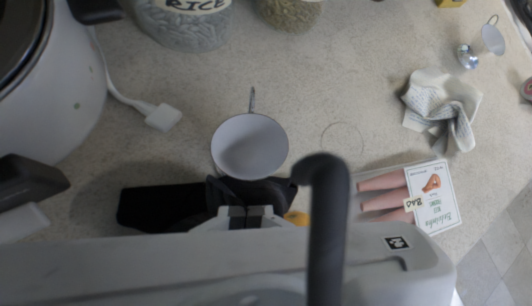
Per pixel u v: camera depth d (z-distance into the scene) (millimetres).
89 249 114
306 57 437
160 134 319
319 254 51
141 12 303
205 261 121
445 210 467
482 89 652
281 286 101
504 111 676
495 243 1769
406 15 579
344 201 50
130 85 315
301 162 59
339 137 434
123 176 294
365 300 110
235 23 393
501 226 1835
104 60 305
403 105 516
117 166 293
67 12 207
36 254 106
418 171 457
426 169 467
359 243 159
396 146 485
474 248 1669
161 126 307
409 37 568
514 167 643
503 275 1738
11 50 168
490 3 764
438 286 128
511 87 717
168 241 128
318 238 50
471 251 1651
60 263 105
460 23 670
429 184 463
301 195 383
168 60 340
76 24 221
